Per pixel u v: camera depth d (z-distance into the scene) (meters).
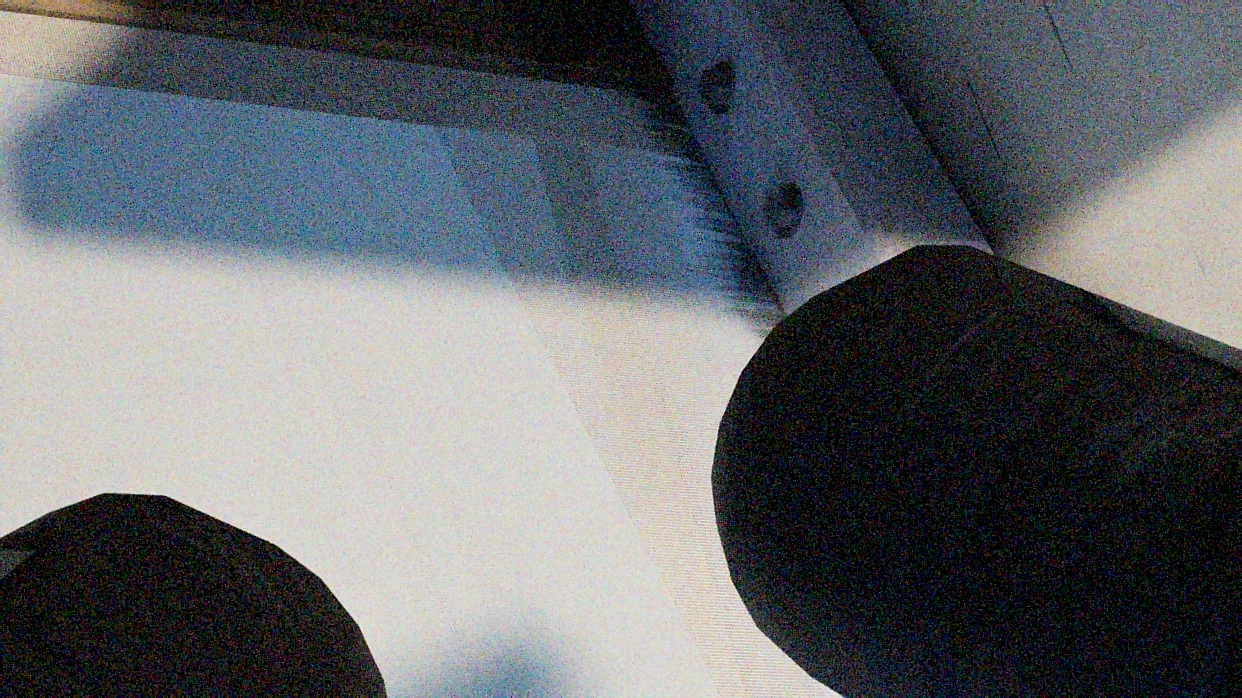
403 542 0.958
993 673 0.092
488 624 0.939
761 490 0.099
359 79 1.196
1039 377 0.095
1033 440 0.093
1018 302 0.099
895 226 1.108
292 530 0.944
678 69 1.248
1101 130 1.074
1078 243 1.081
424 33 1.210
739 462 0.101
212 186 1.086
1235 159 1.003
